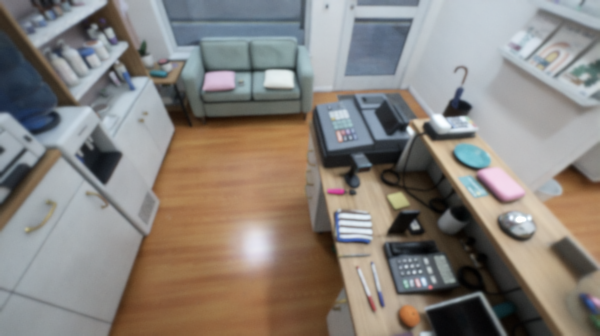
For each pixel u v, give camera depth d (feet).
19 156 2.906
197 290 4.872
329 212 3.410
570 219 6.344
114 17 5.502
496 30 6.362
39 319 2.992
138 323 4.460
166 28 8.182
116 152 4.704
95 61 4.872
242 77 7.974
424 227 3.299
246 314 4.618
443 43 8.331
